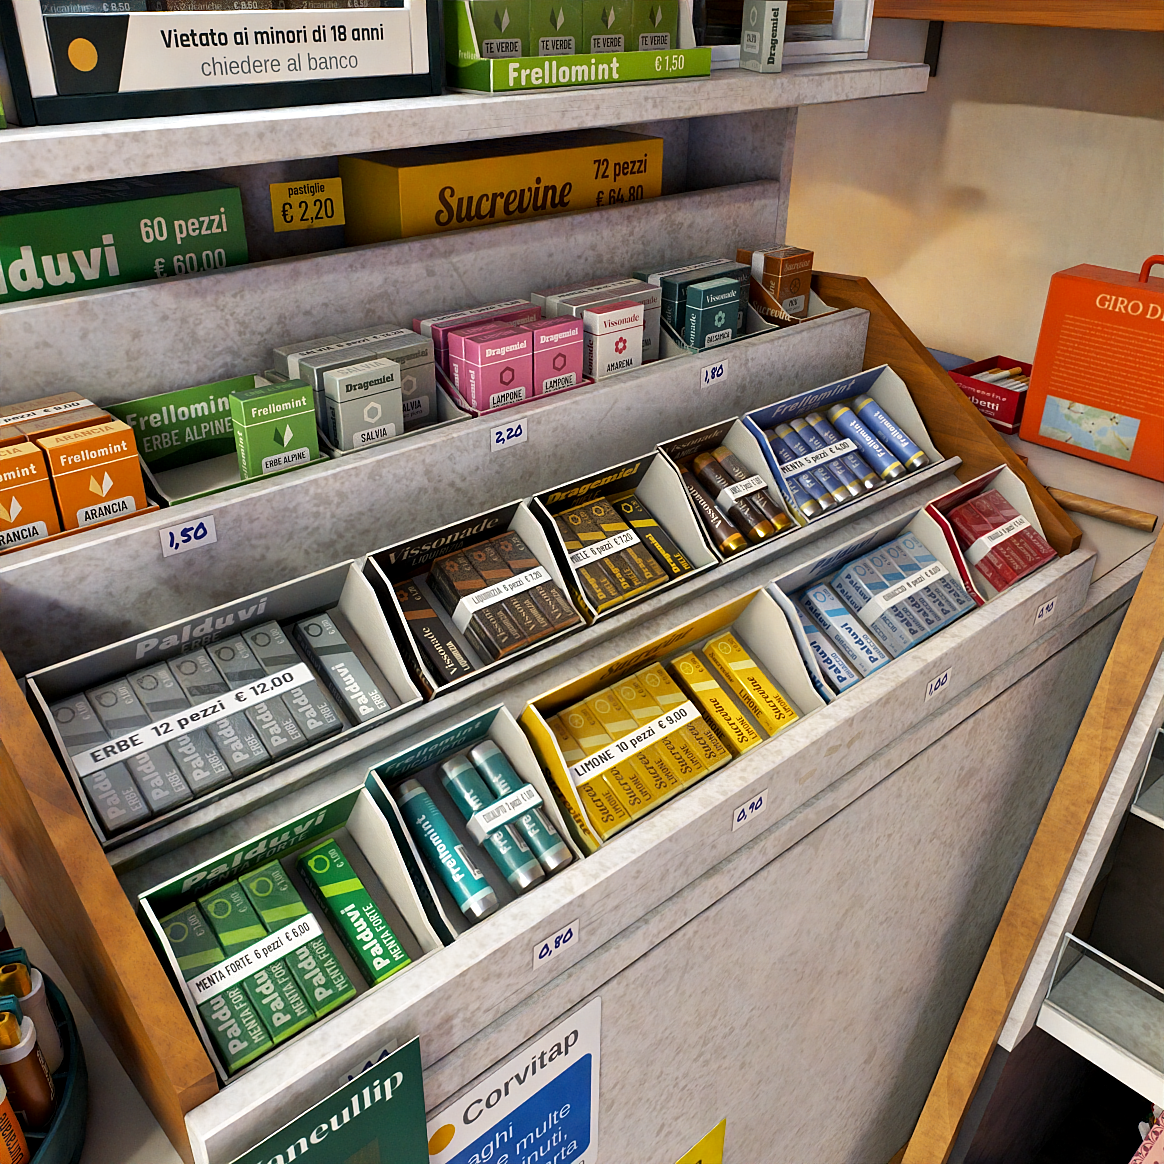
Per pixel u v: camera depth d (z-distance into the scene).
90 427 0.582
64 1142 0.461
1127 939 0.947
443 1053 0.534
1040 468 1.176
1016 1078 0.983
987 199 1.398
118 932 0.469
